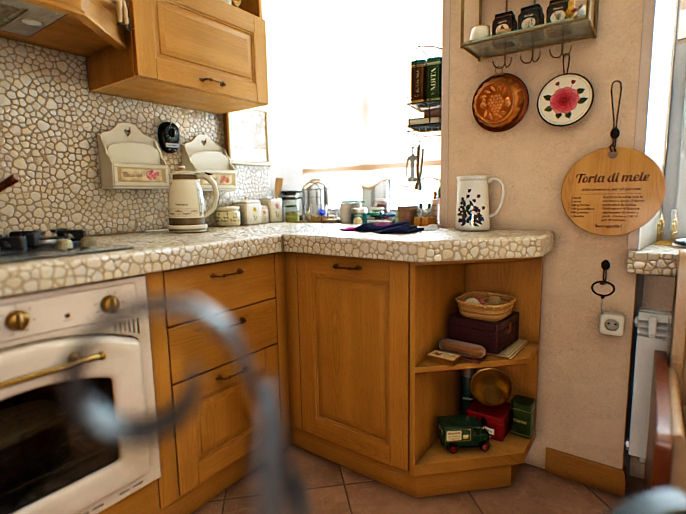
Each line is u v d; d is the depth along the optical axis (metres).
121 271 1.086
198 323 1.329
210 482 1.468
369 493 1.488
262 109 2.206
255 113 2.179
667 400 1.000
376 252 1.325
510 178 1.553
